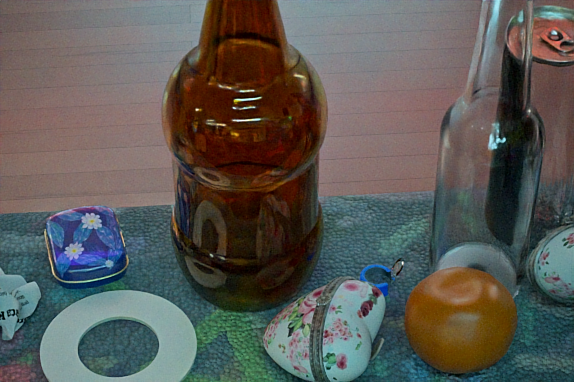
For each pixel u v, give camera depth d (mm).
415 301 829
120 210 949
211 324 872
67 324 868
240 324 872
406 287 895
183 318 872
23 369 845
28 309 876
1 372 843
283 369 846
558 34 845
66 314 874
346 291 826
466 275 832
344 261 912
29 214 947
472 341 810
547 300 887
